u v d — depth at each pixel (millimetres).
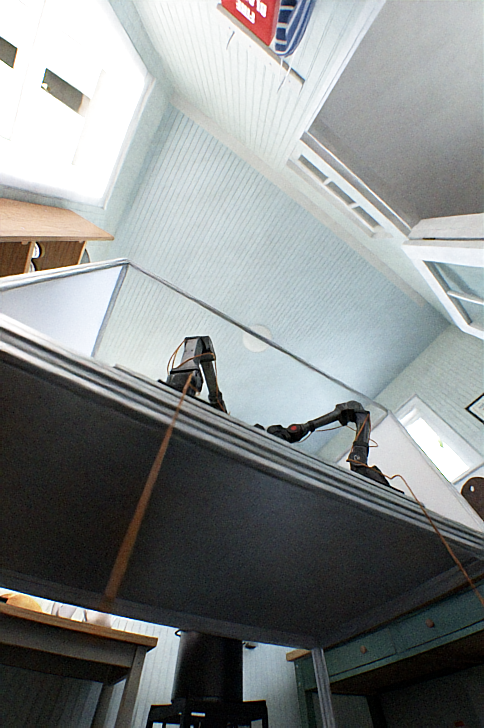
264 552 736
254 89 1054
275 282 2251
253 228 2046
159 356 2569
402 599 909
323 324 2442
